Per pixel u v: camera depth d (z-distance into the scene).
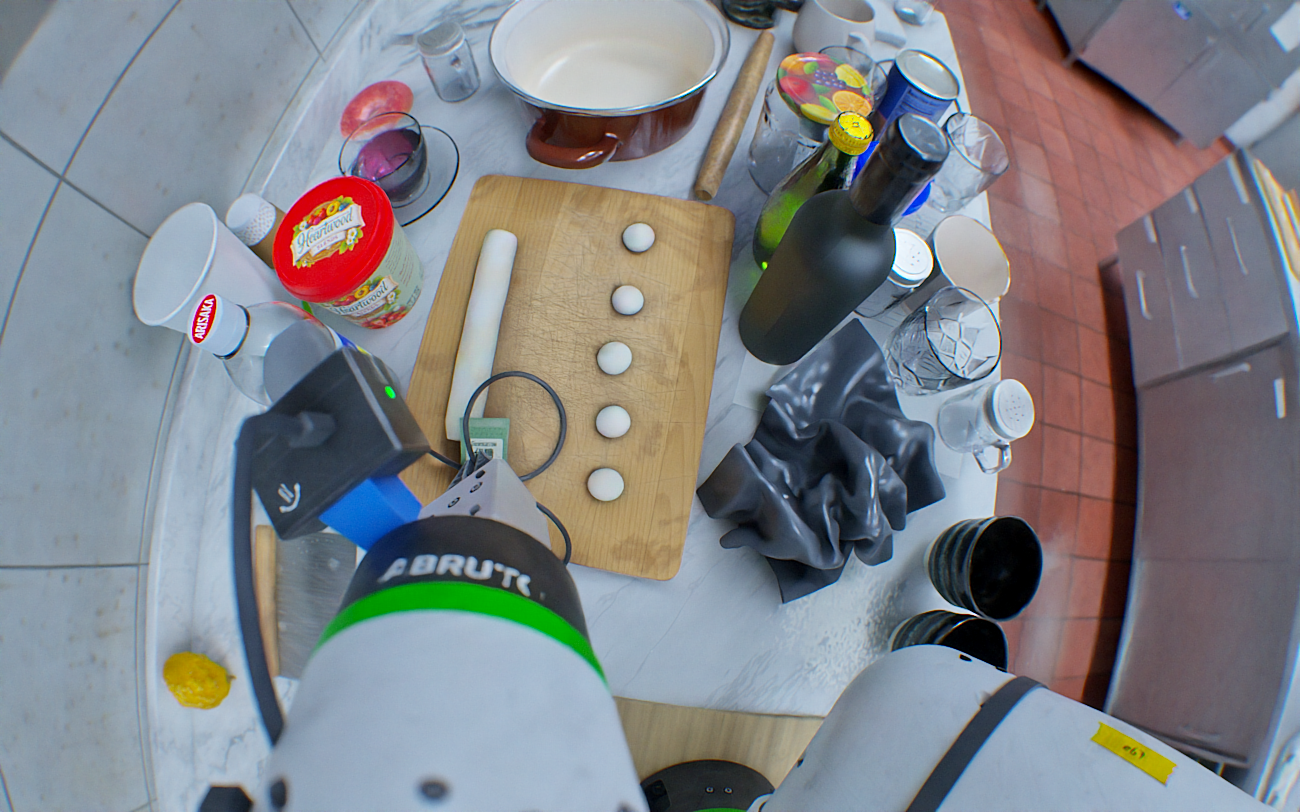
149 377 0.339
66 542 0.245
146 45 0.217
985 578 0.370
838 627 0.398
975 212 0.475
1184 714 0.657
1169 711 0.717
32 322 0.197
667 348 0.425
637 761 0.370
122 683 0.291
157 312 0.296
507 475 0.273
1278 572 0.487
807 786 0.196
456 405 0.387
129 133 0.242
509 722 0.093
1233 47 0.738
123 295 0.290
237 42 0.317
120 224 0.267
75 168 0.200
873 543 0.351
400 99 0.475
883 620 0.398
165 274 0.308
